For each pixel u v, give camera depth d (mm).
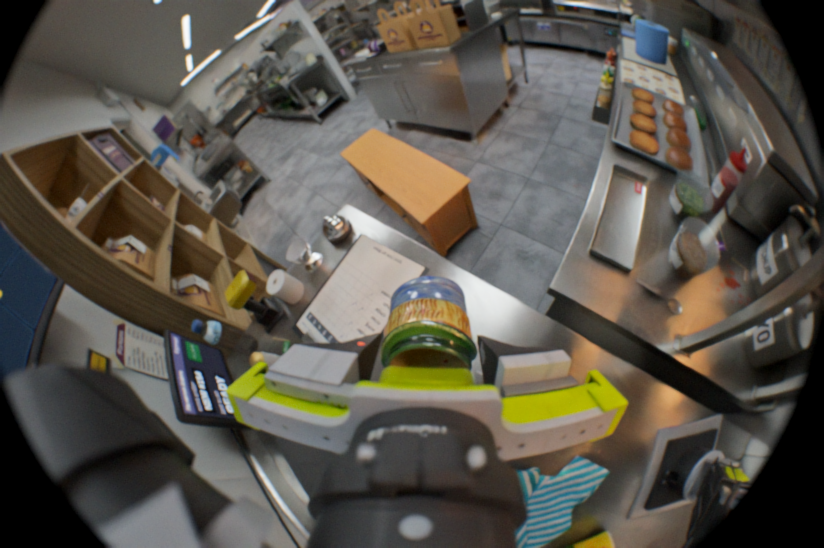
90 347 187
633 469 154
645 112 468
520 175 1655
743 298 151
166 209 1051
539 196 1506
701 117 365
